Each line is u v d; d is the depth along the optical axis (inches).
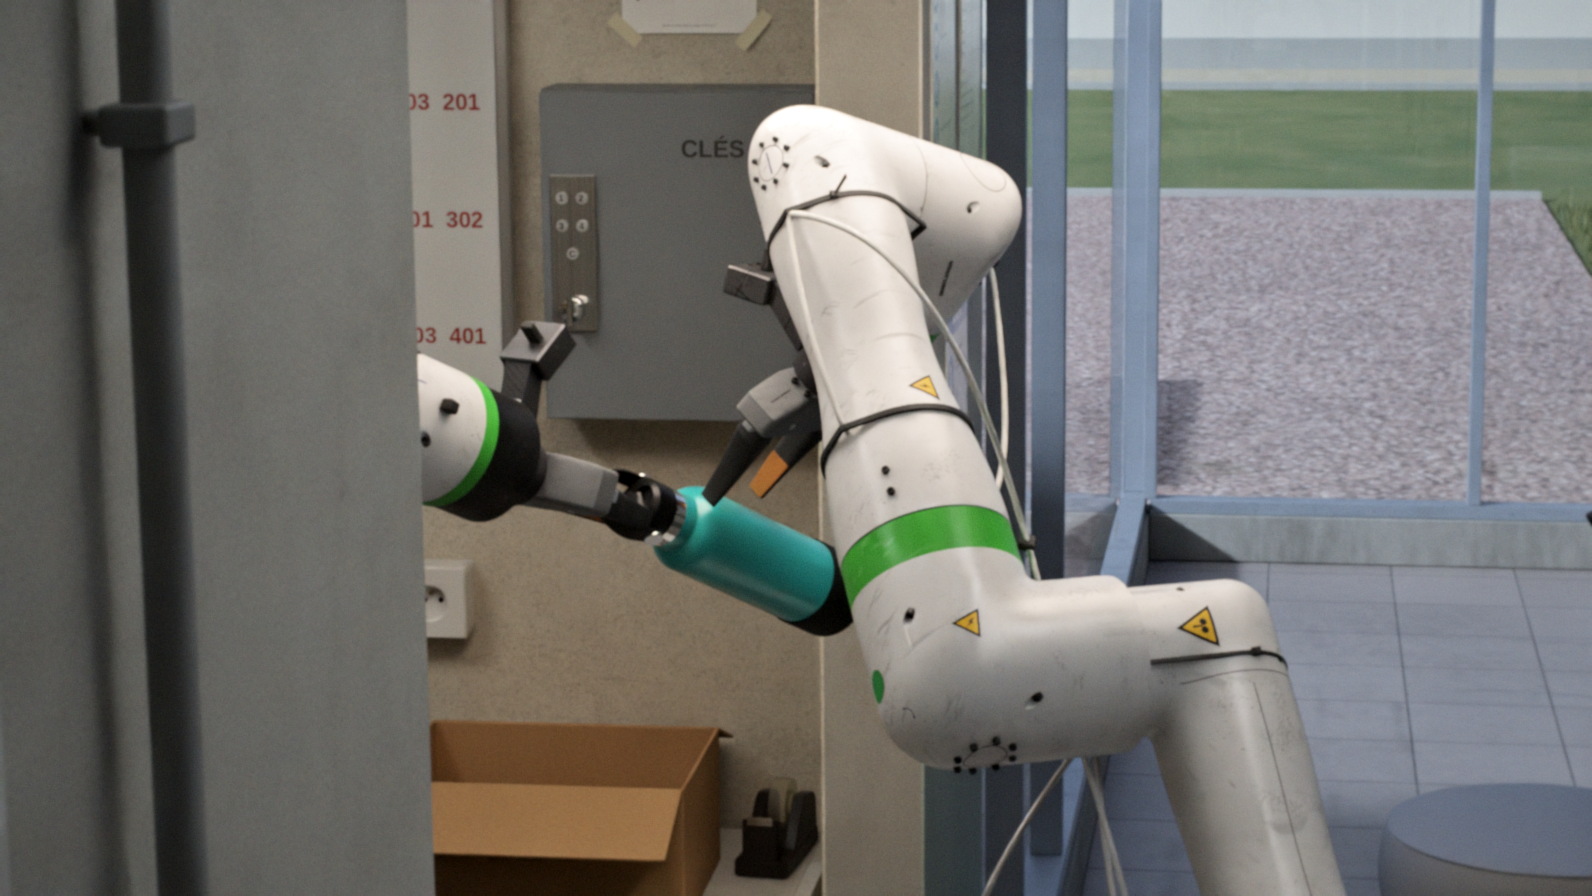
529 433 98.41
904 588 88.29
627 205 139.45
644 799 132.13
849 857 126.48
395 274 50.09
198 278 41.06
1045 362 208.81
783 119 96.64
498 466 97.35
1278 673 89.75
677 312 139.99
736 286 104.47
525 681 147.94
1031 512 210.76
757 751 146.91
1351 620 302.05
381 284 49.33
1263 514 325.01
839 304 93.53
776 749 146.76
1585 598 309.56
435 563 146.65
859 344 92.78
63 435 36.63
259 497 43.66
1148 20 317.94
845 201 94.83
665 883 133.44
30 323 35.61
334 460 47.06
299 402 45.35
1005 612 87.84
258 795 43.85
